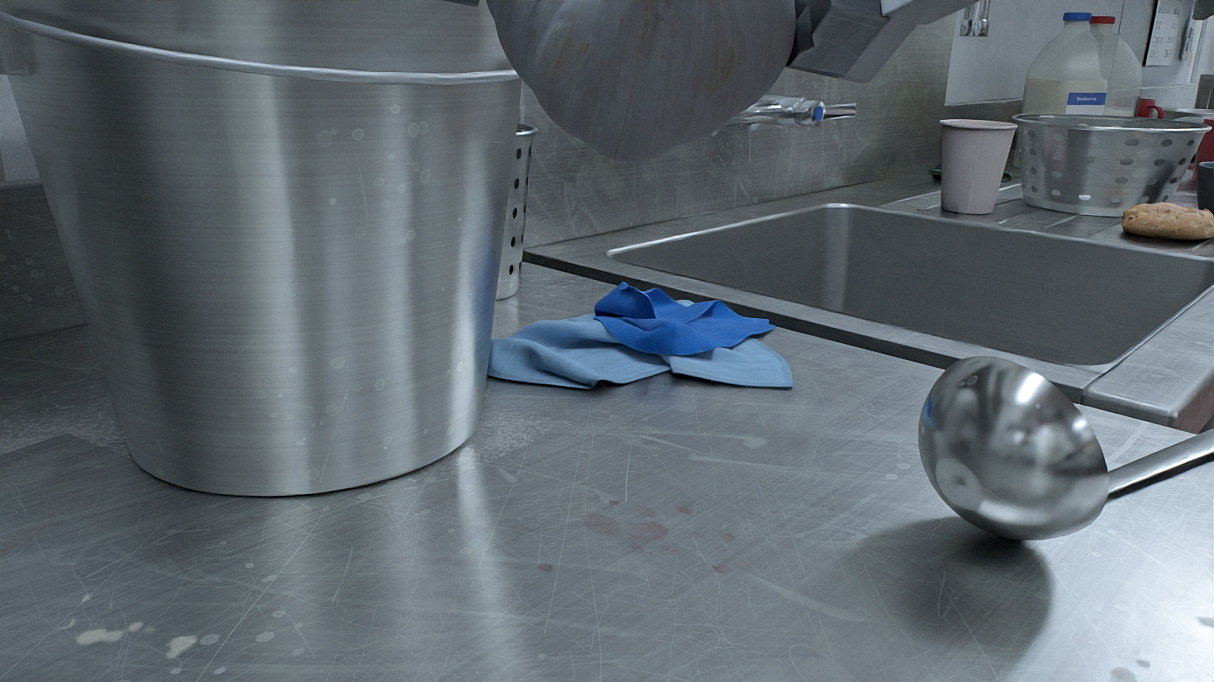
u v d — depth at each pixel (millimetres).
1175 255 950
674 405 527
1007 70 1817
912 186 1353
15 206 596
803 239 1163
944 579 362
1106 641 326
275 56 333
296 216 360
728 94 140
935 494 430
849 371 587
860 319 699
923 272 1139
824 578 361
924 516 410
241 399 389
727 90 139
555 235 927
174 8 321
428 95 369
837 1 138
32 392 524
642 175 1003
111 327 394
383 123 360
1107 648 322
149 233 360
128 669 301
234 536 381
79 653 308
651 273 821
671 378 568
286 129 345
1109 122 1277
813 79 1208
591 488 428
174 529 385
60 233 397
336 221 366
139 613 330
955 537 393
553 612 335
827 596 349
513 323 669
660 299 692
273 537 381
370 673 301
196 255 361
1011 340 1083
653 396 539
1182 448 474
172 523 390
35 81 352
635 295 623
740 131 1117
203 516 396
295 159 350
